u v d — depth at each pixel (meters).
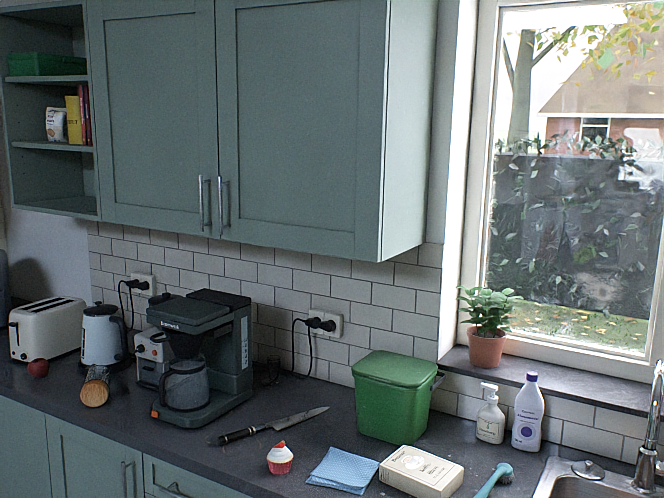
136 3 1.795
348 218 1.569
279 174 1.654
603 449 1.656
